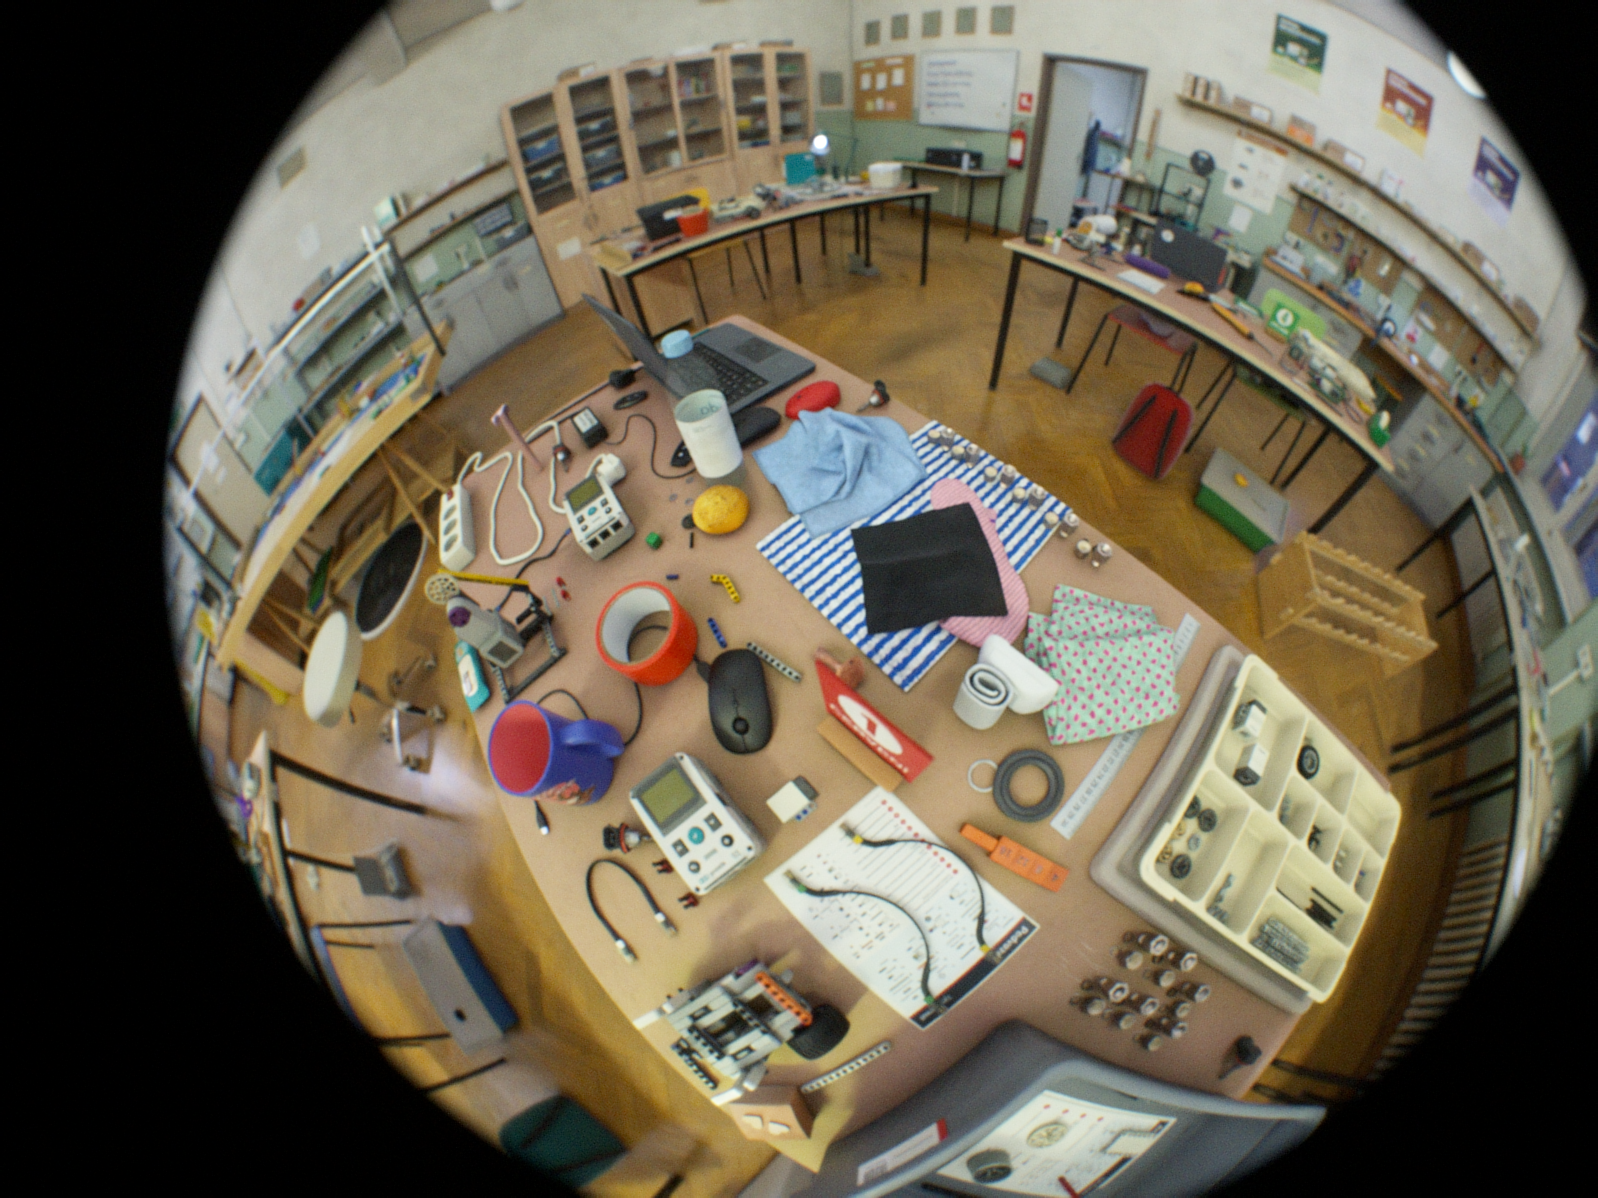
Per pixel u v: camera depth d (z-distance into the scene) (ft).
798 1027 0.579
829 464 1.827
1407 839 1.681
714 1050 0.457
